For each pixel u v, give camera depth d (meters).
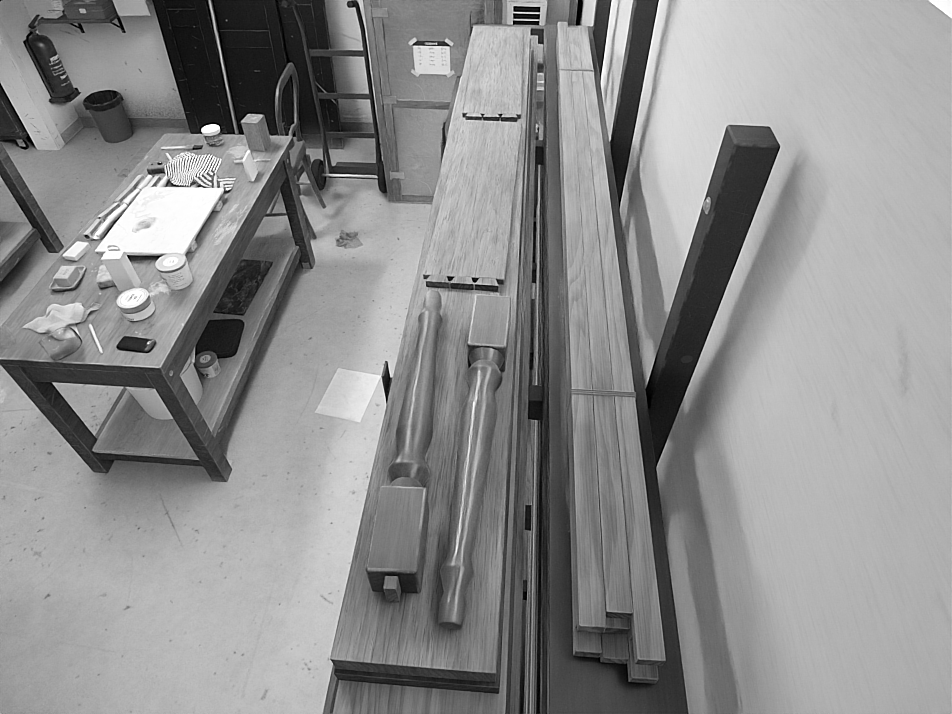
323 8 3.703
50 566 2.241
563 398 0.807
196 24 3.818
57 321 2.014
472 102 1.249
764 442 0.612
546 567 0.672
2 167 3.101
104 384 2.069
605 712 0.557
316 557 2.272
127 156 4.268
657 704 0.561
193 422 2.192
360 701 0.563
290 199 3.072
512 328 0.820
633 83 1.220
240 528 2.350
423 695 0.566
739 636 0.644
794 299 0.562
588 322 0.832
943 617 0.345
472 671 0.533
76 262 2.270
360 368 2.906
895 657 0.386
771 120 0.633
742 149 0.557
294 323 3.115
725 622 0.687
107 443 2.425
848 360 0.465
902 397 0.396
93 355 1.946
